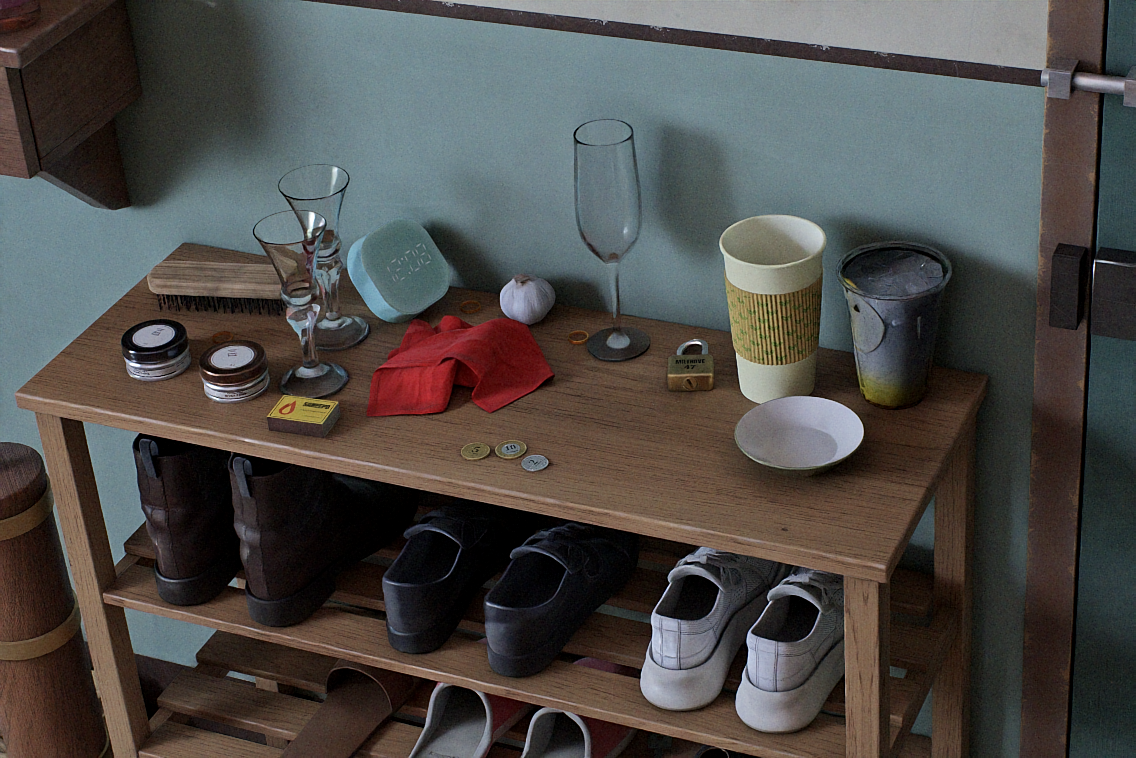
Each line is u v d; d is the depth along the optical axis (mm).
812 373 2058
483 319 2216
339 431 2073
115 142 2348
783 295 1986
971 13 1905
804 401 2020
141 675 2783
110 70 2251
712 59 2026
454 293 2260
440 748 2339
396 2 2129
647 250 2160
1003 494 2140
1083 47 1872
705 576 2087
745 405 2061
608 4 2040
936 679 2245
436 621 2163
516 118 2142
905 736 2078
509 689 2121
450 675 2143
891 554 1868
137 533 2364
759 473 1974
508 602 2171
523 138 2151
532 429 2054
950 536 2149
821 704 2064
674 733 2064
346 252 2310
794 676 2027
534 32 2086
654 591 2224
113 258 2444
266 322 2240
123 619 2327
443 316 2226
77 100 2210
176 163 2339
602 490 1969
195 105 2290
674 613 2138
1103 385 2027
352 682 2445
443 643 2178
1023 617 2204
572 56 2083
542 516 2338
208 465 2210
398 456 2034
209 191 2341
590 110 2105
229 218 2349
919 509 1920
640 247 2161
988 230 2003
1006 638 2226
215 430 2089
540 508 1972
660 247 2152
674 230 2136
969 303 2049
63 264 2478
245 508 2157
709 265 2140
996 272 2021
